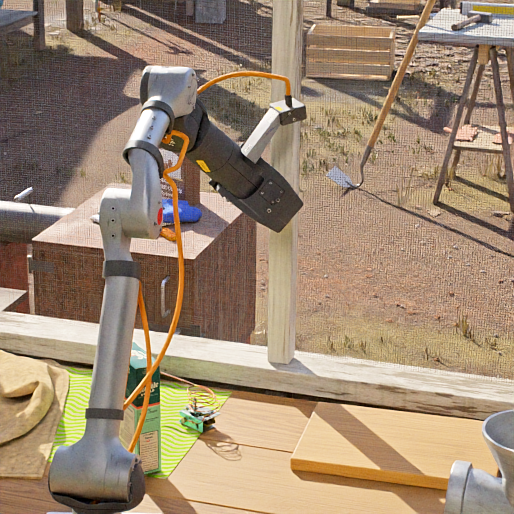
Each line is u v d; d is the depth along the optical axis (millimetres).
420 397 2264
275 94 2198
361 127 7338
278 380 2331
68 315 3981
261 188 2133
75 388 2339
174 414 2252
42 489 2023
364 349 4640
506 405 2224
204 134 2074
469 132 6194
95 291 3929
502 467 1729
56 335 2453
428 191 6299
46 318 2525
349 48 8633
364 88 8166
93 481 1804
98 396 1833
